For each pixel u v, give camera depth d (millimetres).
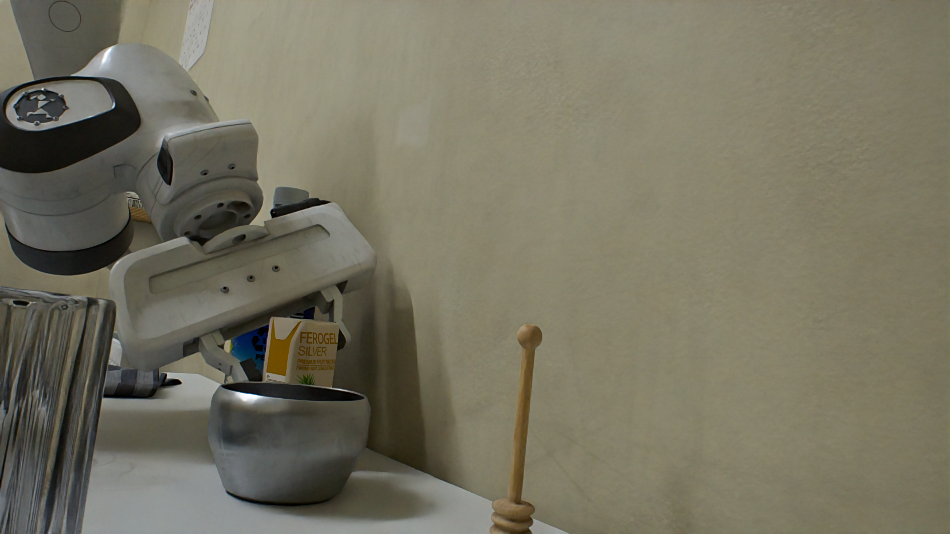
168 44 1779
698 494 292
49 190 436
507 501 284
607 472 336
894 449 232
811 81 280
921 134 241
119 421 499
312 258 487
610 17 387
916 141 242
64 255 500
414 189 542
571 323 374
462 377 449
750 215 294
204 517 292
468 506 365
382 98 619
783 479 263
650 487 314
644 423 323
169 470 368
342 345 474
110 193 485
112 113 447
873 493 235
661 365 320
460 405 446
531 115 433
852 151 261
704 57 328
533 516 373
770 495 266
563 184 398
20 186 429
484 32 495
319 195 707
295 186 771
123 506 293
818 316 262
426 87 554
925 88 242
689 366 307
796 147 281
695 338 307
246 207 501
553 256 395
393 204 568
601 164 374
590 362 358
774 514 263
